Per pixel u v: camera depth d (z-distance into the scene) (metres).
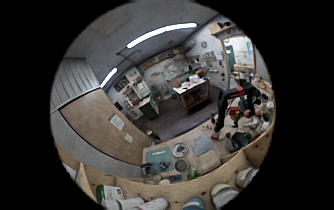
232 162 0.074
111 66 1.298
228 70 1.076
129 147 0.835
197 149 0.449
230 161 0.083
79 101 0.302
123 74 2.604
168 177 0.351
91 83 0.501
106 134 0.577
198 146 0.466
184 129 1.656
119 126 0.875
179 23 0.539
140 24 0.385
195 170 0.253
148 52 2.026
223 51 0.762
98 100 0.625
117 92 3.084
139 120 3.552
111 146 0.556
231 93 0.194
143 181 0.357
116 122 0.850
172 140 0.679
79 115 0.281
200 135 0.538
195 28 0.718
